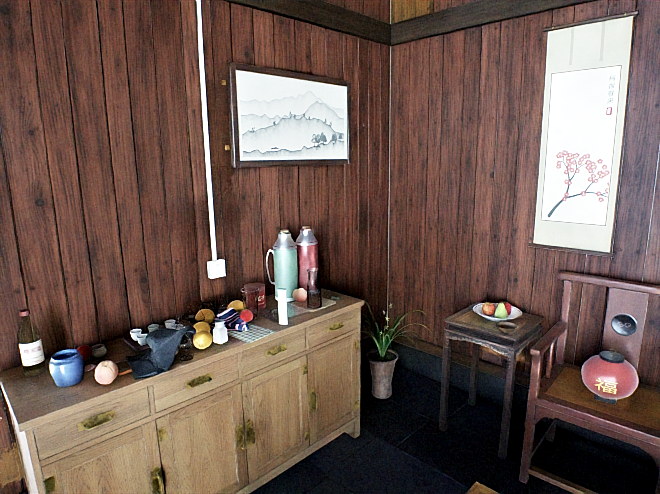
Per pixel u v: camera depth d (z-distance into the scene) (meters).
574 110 2.227
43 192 1.643
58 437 1.356
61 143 1.663
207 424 1.768
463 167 2.746
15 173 1.568
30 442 1.298
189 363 1.653
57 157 1.660
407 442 2.471
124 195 1.865
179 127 2.000
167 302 2.077
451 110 2.741
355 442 2.481
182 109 1.998
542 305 2.520
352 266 3.022
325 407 2.289
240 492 1.940
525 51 2.361
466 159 2.722
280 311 2.022
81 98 1.690
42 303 1.691
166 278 2.057
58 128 1.648
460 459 2.315
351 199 2.919
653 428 1.737
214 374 1.757
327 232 2.797
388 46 2.978
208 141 2.101
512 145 2.500
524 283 2.578
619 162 2.118
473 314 2.507
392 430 2.586
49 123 1.624
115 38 1.747
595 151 2.188
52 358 1.465
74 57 1.650
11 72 1.513
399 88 2.996
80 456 1.413
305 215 2.640
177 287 2.104
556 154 2.327
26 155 1.585
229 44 2.120
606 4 2.049
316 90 2.515
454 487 2.112
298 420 2.154
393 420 2.686
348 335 2.338
